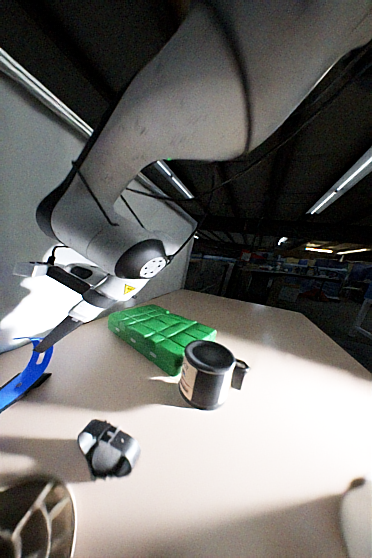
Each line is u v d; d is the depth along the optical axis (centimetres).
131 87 12.8
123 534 13.7
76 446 19.3
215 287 251.6
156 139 15.3
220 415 25.4
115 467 17.2
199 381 23.1
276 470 19.3
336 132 164.5
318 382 35.7
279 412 27.1
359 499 16.1
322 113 149.5
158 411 24.8
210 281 220.5
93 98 179.4
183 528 14.4
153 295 88.4
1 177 27.1
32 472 16.7
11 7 116.2
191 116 12.3
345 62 14.7
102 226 17.2
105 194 20.0
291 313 90.3
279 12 8.5
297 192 302.5
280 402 29.2
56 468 17.3
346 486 18.5
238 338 52.4
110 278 25.4
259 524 15.1
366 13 9.9
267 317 78.0
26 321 36.2
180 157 17.9
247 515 15.5
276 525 15.1
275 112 12.1
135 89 12.6
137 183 54.9
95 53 133.8
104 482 16.6
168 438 21.3
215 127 12.7
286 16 8.6
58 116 31.5
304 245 826.7
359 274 853.0
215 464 19.2
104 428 17.9
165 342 35.5
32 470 16.9
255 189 320.0
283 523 15.3
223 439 22.0
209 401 23.3
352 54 14.4
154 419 23.6
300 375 37.4
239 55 9.4
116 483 16.7
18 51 143.9
